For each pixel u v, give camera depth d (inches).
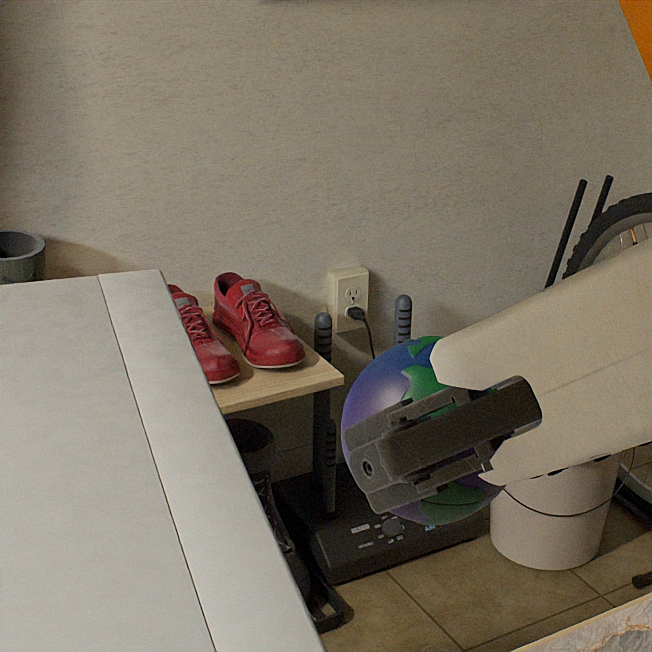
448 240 94.75
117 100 75.88
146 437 37.50
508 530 88.69
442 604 84.76
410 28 85.48
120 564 31.57
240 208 83.73
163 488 35.06
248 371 76.50
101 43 73.86
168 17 75.56
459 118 90.81
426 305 96.07
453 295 97.18
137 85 76.22
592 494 85.97
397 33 85.07
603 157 100.25
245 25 78.62
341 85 84.27
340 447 96.31
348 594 85.35
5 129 72.65
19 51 71.27
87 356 42.16
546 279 102.05
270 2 78.94
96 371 41.20
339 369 93.84
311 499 89.62
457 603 84.92
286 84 81.94
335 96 84.36
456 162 92.25
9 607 29.67
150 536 32.78
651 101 100.78
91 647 28.53
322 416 88.27
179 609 30.03
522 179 96.42
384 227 90.96
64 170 75.75
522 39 91.12
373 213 89.93
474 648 80.59
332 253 89.33
